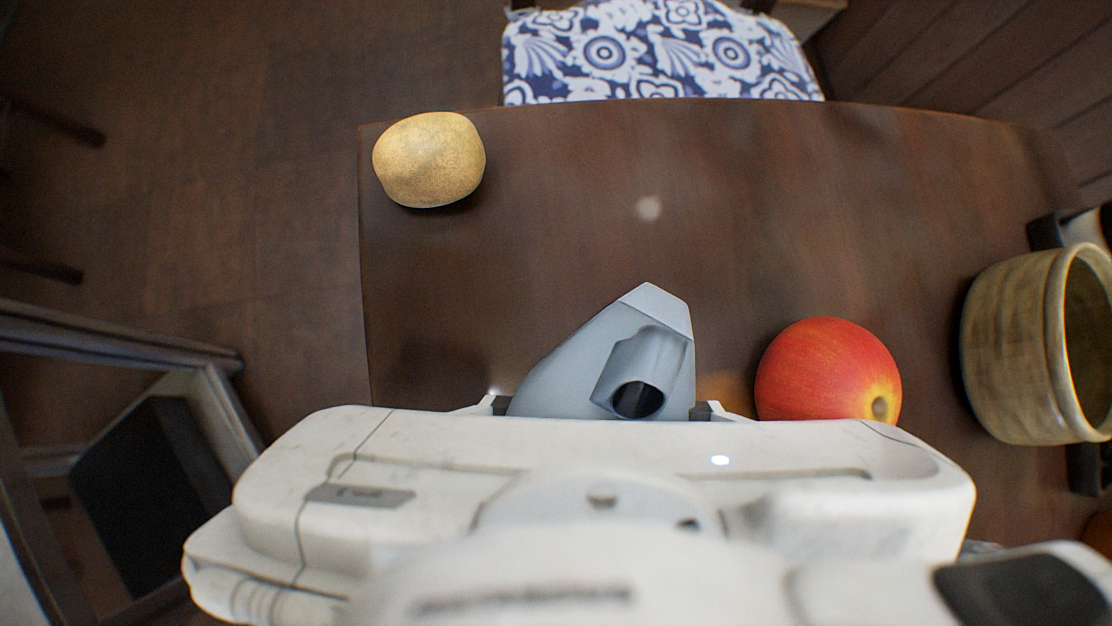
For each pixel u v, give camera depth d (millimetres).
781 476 115
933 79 771
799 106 261
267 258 904
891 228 253
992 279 219
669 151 246
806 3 907
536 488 93
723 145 250
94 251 863
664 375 157
